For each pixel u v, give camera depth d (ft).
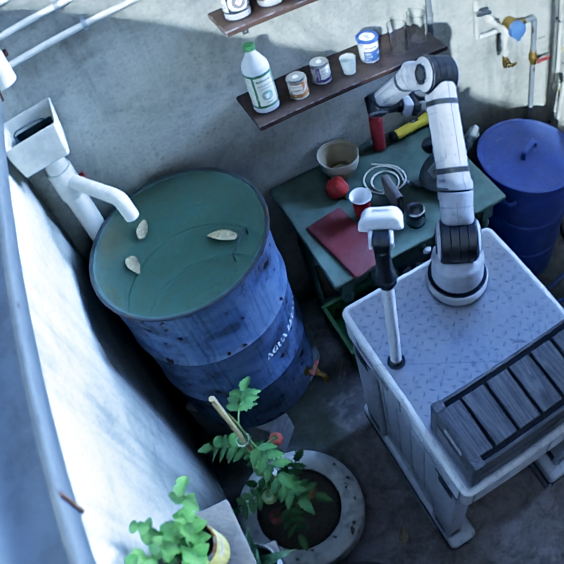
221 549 3.785
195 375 6.633
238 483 8.477
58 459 2.068
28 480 2.119
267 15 5.407
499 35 7.519
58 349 4.548
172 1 5.442
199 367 6.454
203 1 5.585
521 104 8.769
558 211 7.968
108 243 6.325
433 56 5.027
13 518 2.035
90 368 5.194
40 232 5.696
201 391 7.006
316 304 9.928
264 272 6.051
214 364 6.423
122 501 4.137
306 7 6.120
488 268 5.941
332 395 8.957
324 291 9.816
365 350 5.790
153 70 5.933
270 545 5.471
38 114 5.620
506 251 6.004
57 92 5.605
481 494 4.922
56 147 5.448
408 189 7.330
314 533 7.438
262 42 6.239
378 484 8.027
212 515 4.182
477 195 7.048
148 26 5.535
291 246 8.891
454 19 7.025
